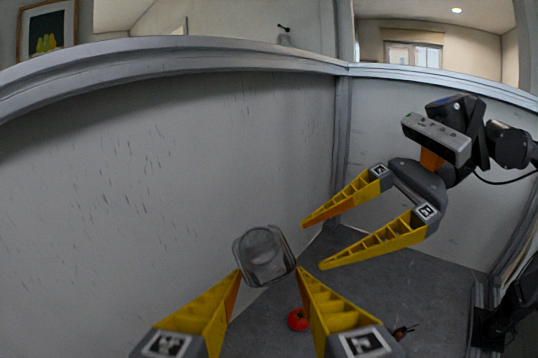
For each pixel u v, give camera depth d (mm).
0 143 80
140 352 52
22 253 106
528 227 246
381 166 244
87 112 154
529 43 228
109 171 189
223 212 337
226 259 370
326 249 647
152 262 254
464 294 364
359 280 516
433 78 360
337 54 889
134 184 215
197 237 307
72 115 142
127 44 132
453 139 145
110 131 179
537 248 401
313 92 467
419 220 168
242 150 340
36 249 121
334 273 553
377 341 58
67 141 144
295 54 313
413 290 441
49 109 120
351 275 537
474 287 352
